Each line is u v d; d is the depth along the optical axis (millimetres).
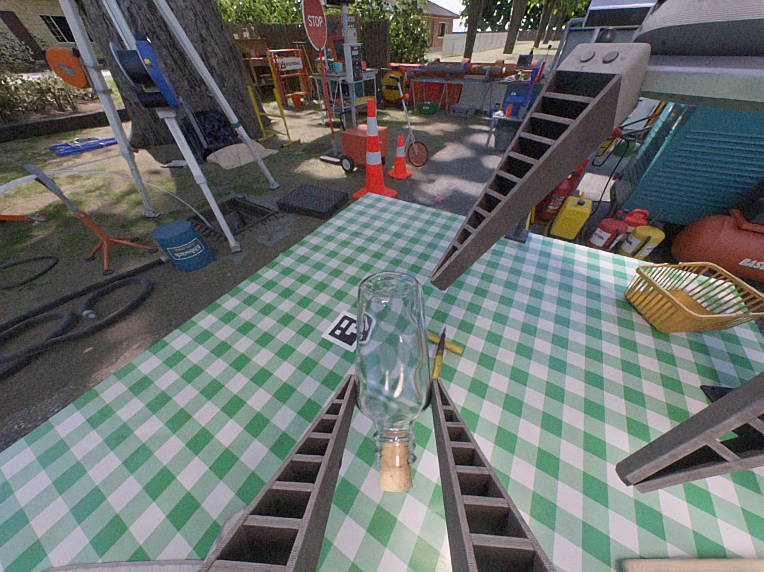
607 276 608
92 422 388
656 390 415
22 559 289
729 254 1523
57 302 1697
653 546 290
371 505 316
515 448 358
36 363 1418
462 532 62
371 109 2204
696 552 287
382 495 323
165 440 370
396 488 99
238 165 3541
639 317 520
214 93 2128
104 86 1806
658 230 1676
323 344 481
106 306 1712
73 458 356
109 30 3401
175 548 292
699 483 330
